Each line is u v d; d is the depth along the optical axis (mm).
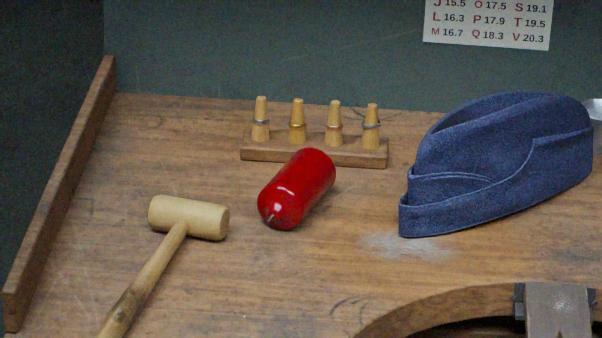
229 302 1684
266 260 1756
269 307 1682
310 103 2074
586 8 2003
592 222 1873
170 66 2049
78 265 1722
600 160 2000
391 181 1919
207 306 1675
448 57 2040
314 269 1748
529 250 1811
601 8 2003
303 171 1815
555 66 2044
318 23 2018
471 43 2028
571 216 1881
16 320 1601
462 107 1811
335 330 1656
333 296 1707
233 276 1725
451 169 1793
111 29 2024
